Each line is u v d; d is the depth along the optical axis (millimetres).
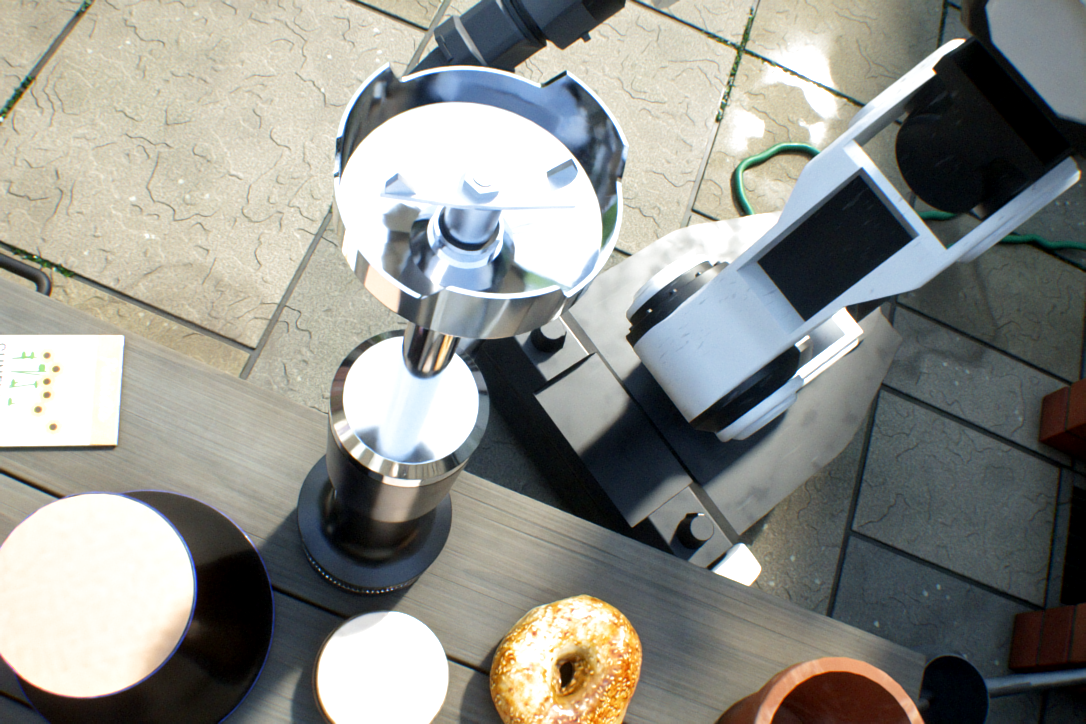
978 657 1535
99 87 1577
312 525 491
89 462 532
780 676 480
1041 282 1868
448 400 325
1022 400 1748
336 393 320
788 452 1408
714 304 929
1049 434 1691
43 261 1446
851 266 894
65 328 557
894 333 1531
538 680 508
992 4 638
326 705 492
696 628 572
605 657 523
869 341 1514
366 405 318
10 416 527
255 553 525
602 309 1430
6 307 553
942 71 750
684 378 957
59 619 381
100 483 529
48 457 527
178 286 1478
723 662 568
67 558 391
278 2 1719
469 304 175
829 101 1919
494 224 199
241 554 510
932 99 815
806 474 1401
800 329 885
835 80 1945
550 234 211
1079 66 600
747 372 922
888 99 820
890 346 1519
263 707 504
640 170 1749
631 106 1801
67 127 1537
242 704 503
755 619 582
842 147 837
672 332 951
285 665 515
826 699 528
